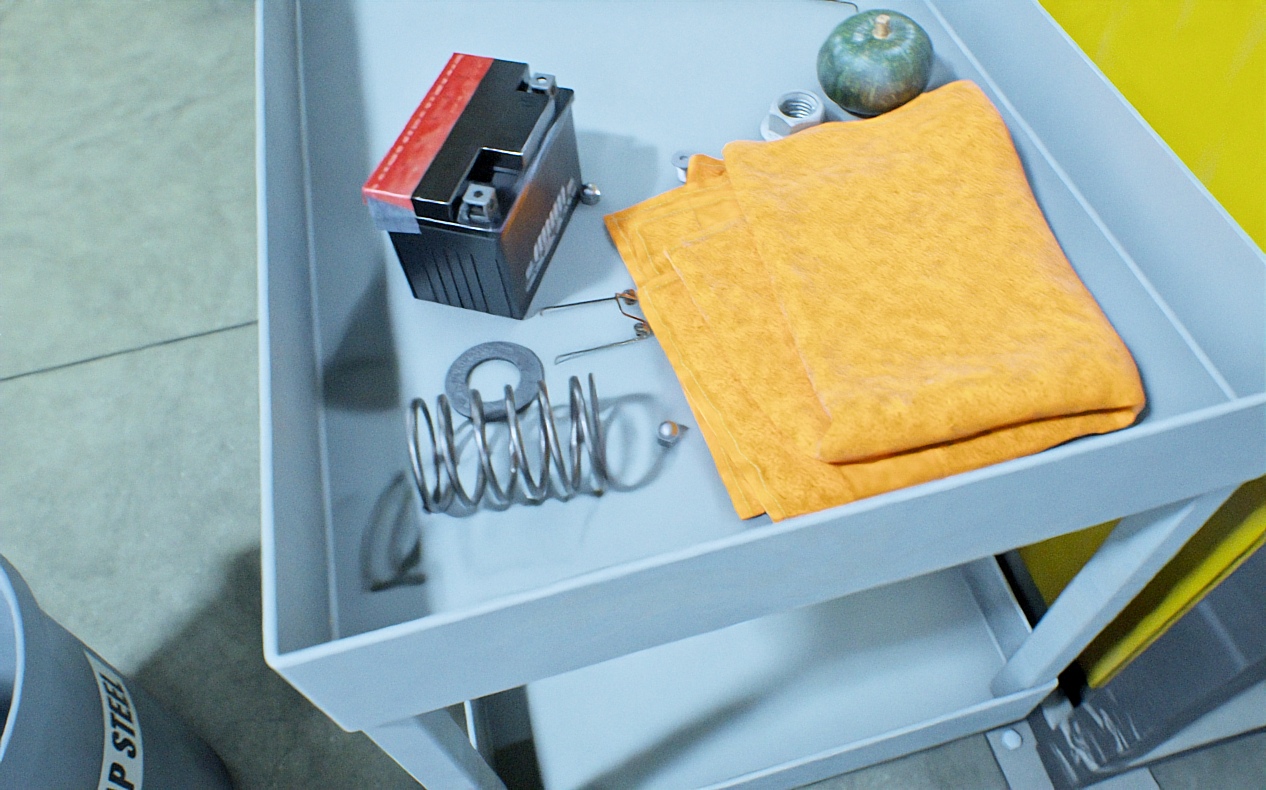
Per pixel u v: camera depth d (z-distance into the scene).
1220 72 0.550
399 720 0.417
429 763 0.477
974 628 0.827
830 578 0.408
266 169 0.493
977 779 0.918
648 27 0.667
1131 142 0.494
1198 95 0.571
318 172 0.590
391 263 0.541
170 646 1.032
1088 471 0.389
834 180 0.523
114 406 1.230
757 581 0.388
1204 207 0.453
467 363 0.491
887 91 0.568
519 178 0.467
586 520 0.438
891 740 0.722
